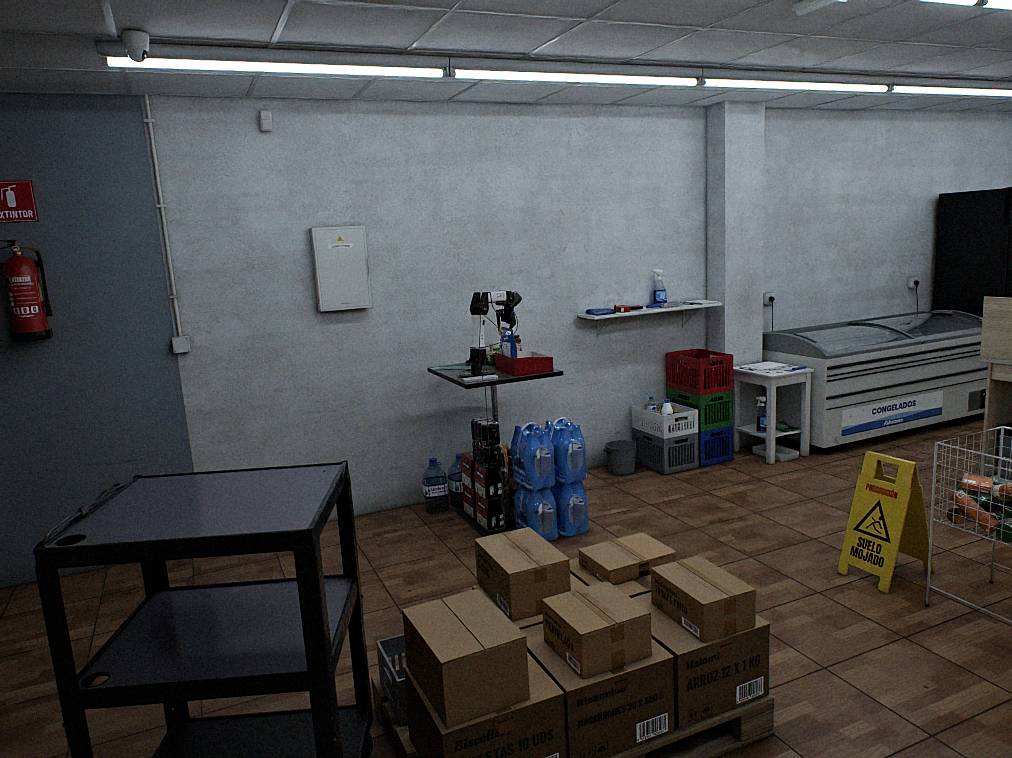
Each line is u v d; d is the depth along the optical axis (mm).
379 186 4505
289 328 4414
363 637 2400
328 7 2680
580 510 4247
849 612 3253
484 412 5027
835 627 3140
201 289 4183
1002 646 2934
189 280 4150
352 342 4582
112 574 4094
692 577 2497
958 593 3360
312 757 2243
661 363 5570
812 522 4241
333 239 4365
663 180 5332
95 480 4109
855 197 6123
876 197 6221
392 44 3232
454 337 4855
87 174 3873
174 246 4093
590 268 5195
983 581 3455
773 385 5182
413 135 4543
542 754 2135
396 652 2687
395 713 2499
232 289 4250
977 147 6637
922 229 6507
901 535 3615
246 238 4239
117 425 4112
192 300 4172
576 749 2186
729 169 5300
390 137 4487
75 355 3976
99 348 4018
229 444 4374
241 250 4238
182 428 4253
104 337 4020
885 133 6152
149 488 2181
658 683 2275
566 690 2143
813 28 3375
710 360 5208
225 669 1894
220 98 4075
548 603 2354
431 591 3676
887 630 3094
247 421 4396
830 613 3254
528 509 4129
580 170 5047
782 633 3118
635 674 2231
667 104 5224
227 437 4363
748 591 2382
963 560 3674
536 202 4949
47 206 3822
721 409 5319
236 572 4026
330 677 1852
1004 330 4243
